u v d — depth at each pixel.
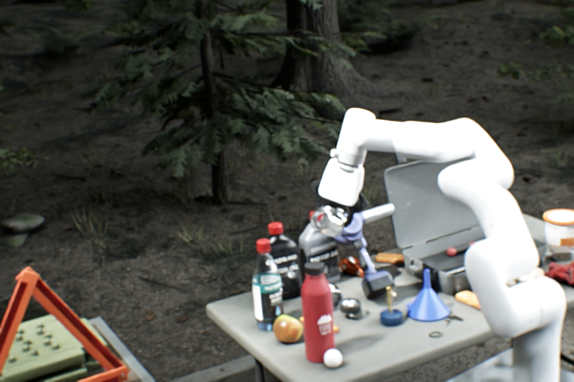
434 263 2.687
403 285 2.627
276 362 2.252
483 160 1.973
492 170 1.956
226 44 5.575
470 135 2.016
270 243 2.531
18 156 4.835
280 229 2.532
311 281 2.174
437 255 2.743
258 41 5.721
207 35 5.288
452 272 2.604
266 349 2.317
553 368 1.875
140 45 5.071
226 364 3.558
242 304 2.584
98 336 2.604
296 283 2.586
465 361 3.666
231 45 5.584
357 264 2.732
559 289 1.853
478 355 3.705
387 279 2.526
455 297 2.528
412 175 2.745
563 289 2.524
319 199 2.387
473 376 2.122
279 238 2.534
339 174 2.334
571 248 2.795
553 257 2.714
